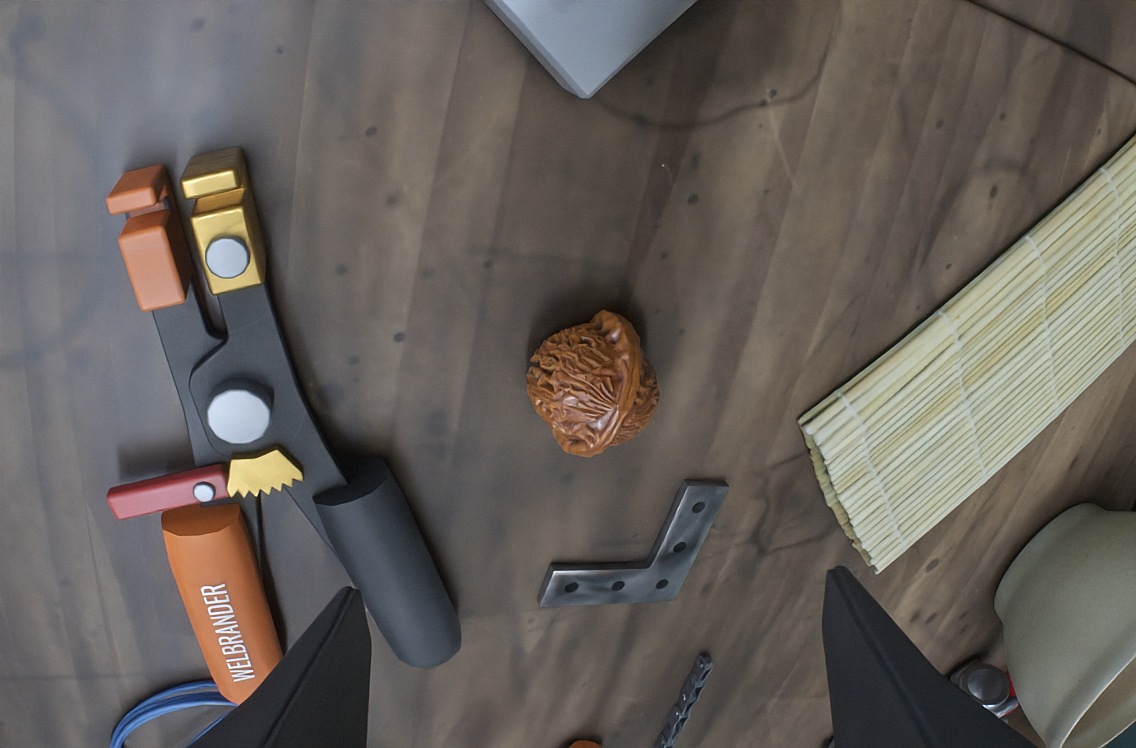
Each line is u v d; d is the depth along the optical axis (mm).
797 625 362
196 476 206
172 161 177
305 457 215
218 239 168
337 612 108
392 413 232
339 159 191
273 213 192
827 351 275
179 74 167
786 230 244
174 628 247
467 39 186
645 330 245
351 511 219
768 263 248
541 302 229
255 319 191
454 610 265
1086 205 274
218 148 179
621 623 316
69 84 159
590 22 175
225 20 165
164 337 190
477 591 280
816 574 344
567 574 283
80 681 246
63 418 198
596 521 280
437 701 306
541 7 170
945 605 410
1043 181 271
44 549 216
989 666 452
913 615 401
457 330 225
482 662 301
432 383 231
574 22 174
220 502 219
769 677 380
